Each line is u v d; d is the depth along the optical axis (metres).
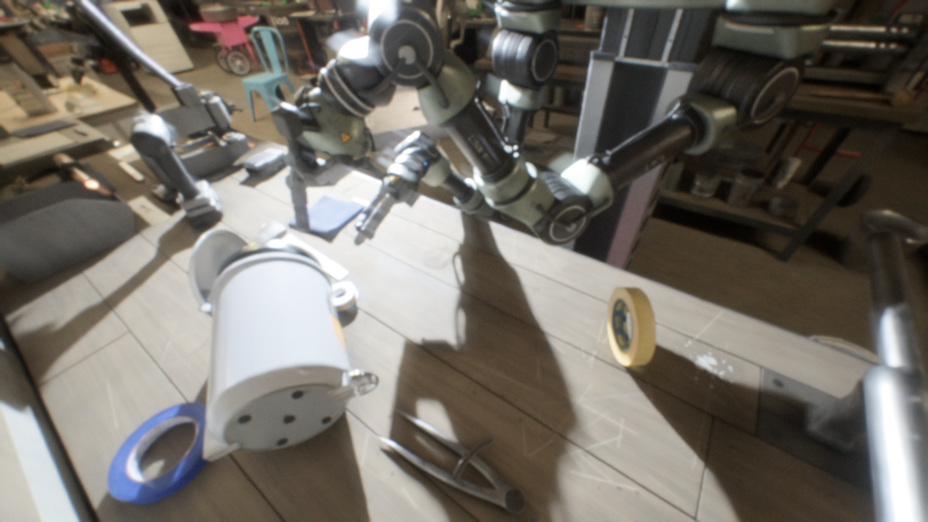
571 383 0.494
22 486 0.330
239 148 1.055
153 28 5.365
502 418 0.462
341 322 0.597
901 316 0.382
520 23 0.702
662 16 0.683
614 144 0.890
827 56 2.076
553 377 0.502
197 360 0.553
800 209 1.864
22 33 2.091
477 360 0.529
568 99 2.820
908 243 1.579
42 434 0.489
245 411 0.352
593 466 0.415
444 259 0.706
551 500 0.391
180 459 0.443
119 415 0.491
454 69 0.340
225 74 5.672
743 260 1.884
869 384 0.356
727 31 0.513
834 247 1.926
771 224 1.790
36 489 0.398
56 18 2.169
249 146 1.076
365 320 0.598
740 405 0.460
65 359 0.567
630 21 0.719
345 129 0.356
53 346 0.588
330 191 0.934
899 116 1.302
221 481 0.422
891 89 1.387
